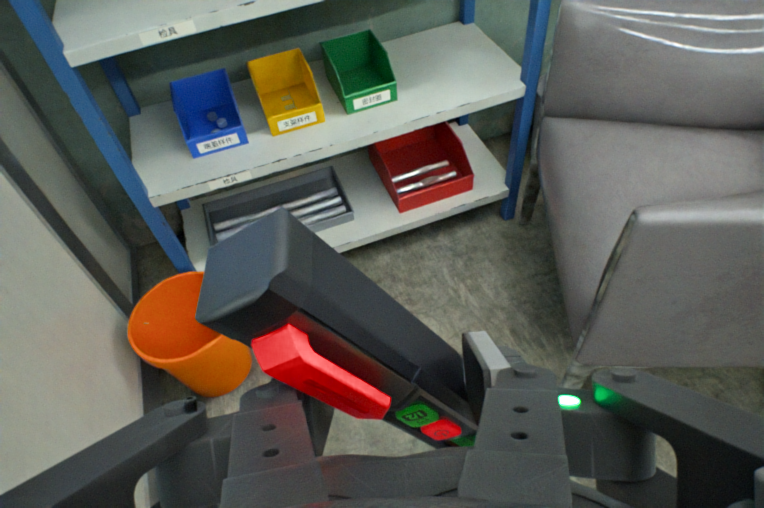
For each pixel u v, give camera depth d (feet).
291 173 5.730
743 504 0.235
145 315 4.245
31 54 4.089
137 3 3.293
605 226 3.404
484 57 4.660
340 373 0.377
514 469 0.197
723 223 2.304
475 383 0.440
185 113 4.512
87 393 3.339
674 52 3.604
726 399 4.115
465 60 4.661
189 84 4.341
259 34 4.607
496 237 5.440
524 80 4.310
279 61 4.458
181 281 4.367
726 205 2.325
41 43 2.881
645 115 3.955
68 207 4.443
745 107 3.686
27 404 2.640
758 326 2.859
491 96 4.277
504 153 6.281
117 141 3.539
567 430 0.339
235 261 0.356
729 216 2.294
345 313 0.372
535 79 4.294
